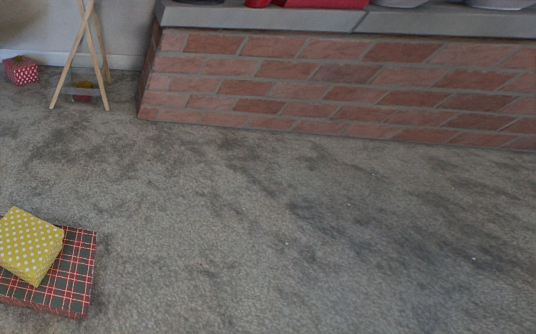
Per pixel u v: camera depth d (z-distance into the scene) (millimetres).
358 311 480
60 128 962
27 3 1229
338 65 733
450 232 609
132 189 721
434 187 719
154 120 1002
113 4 1169
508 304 487
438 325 462
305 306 488
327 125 889
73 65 1435
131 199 692
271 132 932
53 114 1041
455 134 837
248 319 471
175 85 869
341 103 821
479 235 602
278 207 669
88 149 863
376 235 603
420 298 497
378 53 694
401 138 880
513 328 457
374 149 852
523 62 654
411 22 617
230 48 747
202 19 687
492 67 675
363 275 532
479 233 606
